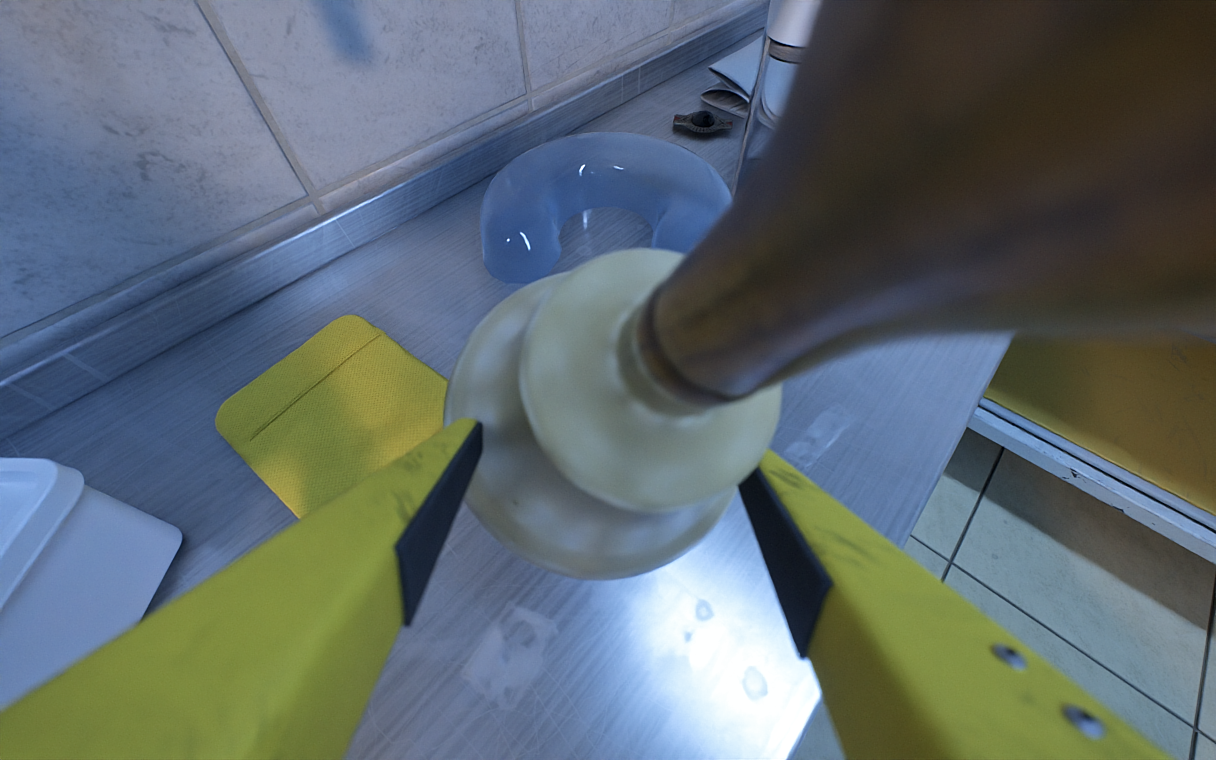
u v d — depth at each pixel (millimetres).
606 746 171
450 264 334
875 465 234
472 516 224
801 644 64
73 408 267
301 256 320
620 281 71
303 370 259
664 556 110
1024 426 916
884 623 52
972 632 52
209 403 267
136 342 276
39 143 216
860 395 259
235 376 278
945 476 1121
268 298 318
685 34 510
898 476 231
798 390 262
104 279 260
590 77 443
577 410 66
